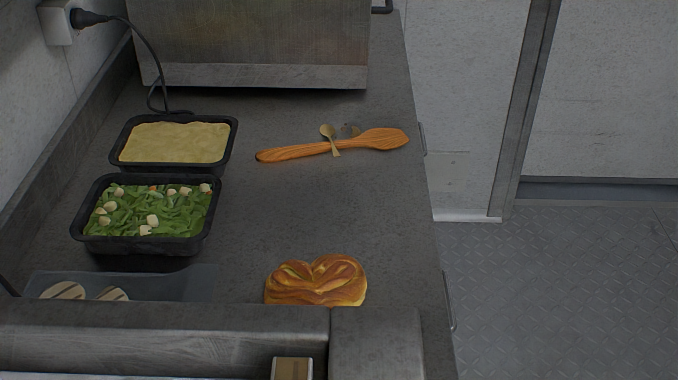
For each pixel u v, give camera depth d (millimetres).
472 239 2353
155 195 1053
